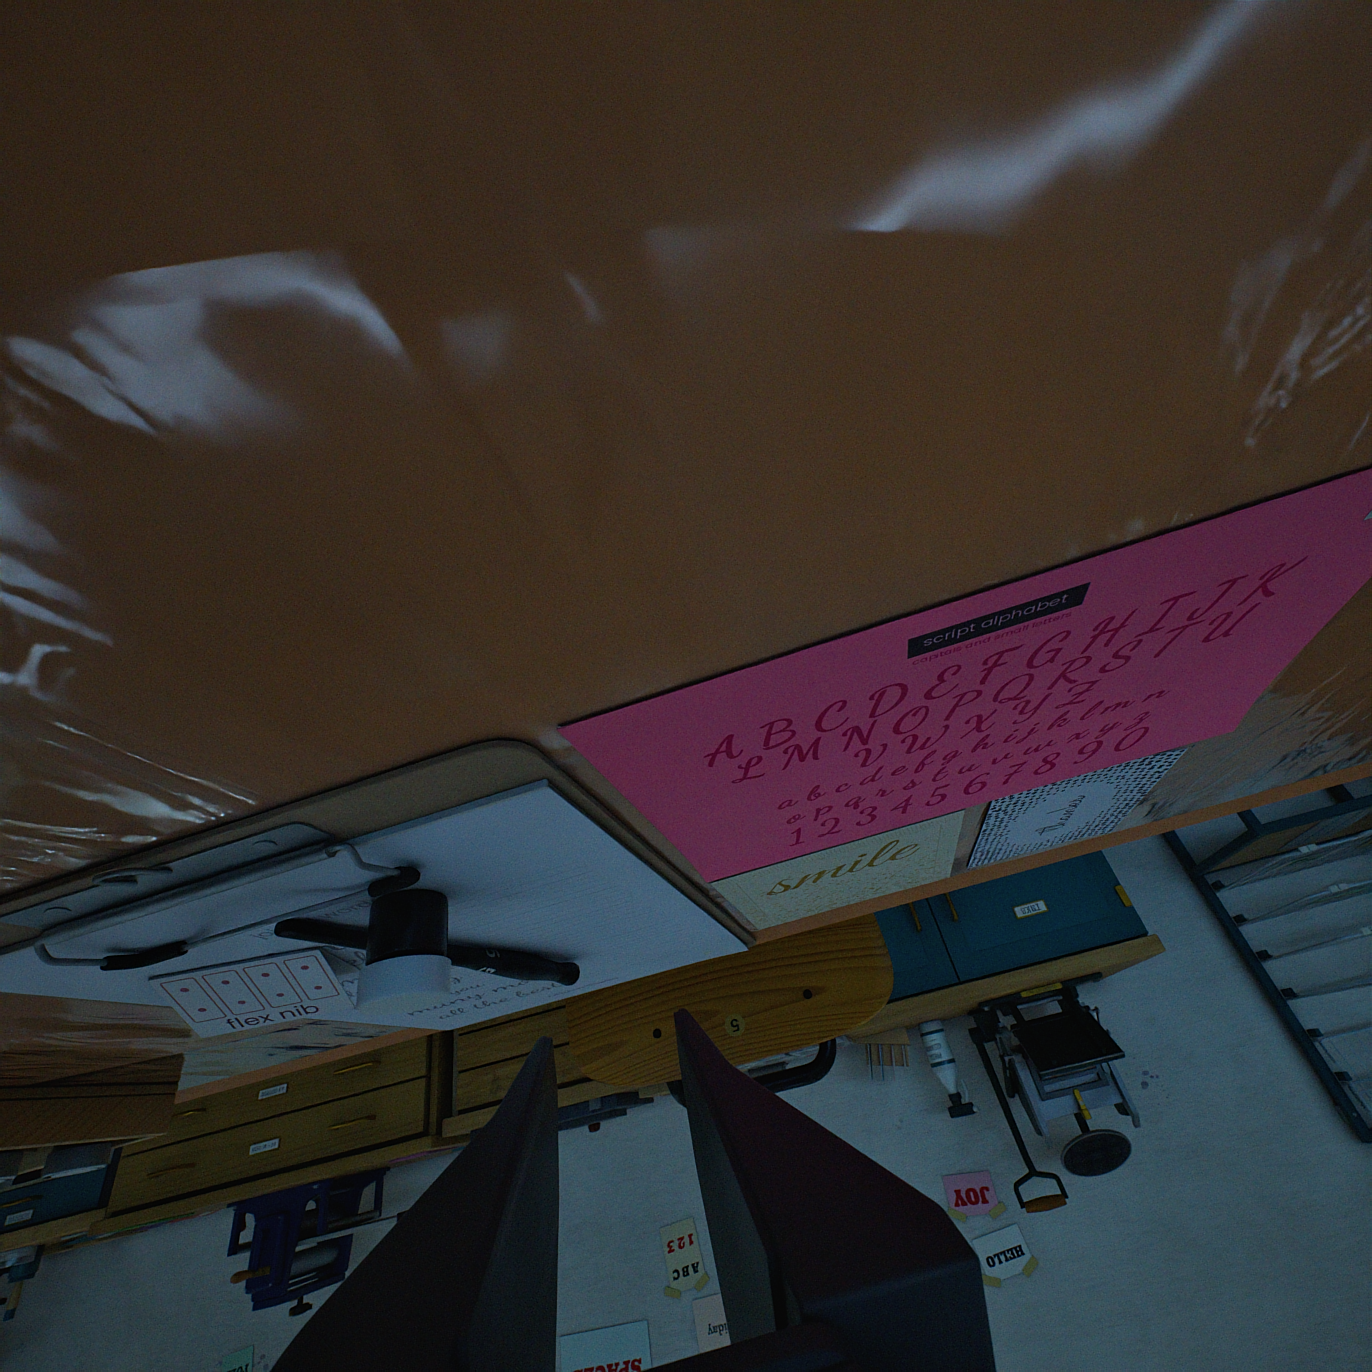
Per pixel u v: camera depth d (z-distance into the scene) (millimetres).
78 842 173
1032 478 134
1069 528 150
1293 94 86
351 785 176
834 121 78
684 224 83
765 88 74
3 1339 2146
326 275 80
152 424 90
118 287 77
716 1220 106
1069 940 1517
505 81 69
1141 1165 1686
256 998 270
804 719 198
